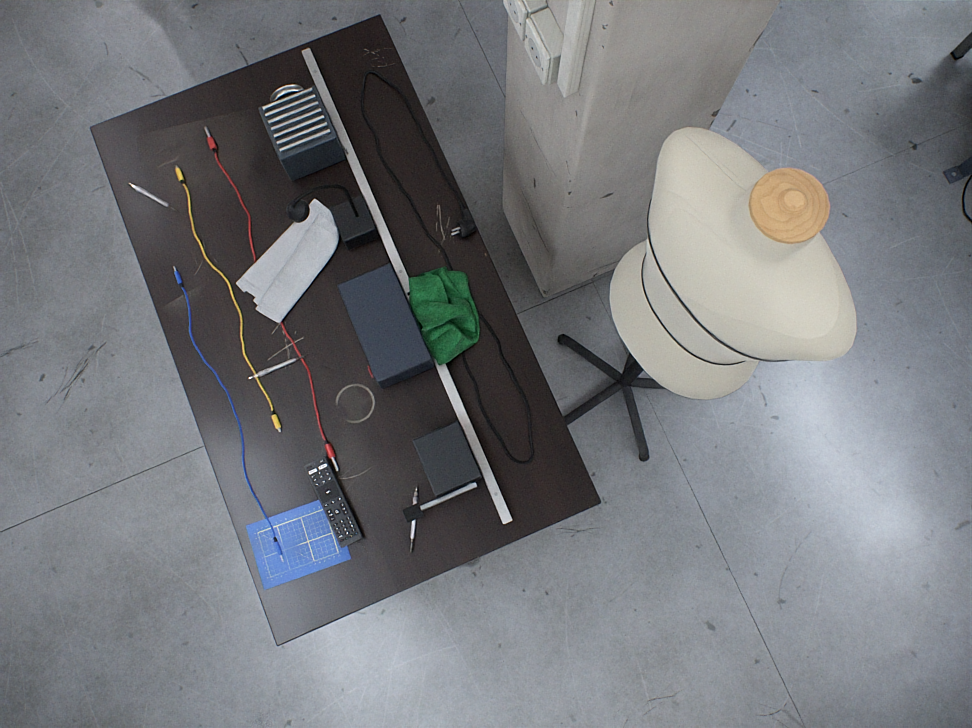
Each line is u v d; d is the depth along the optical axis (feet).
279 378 5.577
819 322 3.859
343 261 5.738
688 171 4.016
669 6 3.932
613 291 5.605
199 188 5.858
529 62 5.383
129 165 5.898
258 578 5.316
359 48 6.065
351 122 5.947
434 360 5.474
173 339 5.639
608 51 4.102
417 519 5.380
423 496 5.410
